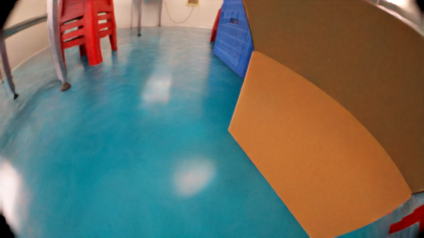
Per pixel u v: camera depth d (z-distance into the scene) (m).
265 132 0.269
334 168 0.150
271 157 0.265
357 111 0.110
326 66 0.125
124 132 0.316
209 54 0.951
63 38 0.408
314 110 0.171
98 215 0.156
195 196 0.240
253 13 0.170
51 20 0.172
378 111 0.080
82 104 0.354
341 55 0.096
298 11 0.106
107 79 0.499
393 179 0.064
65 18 0.334
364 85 0.086
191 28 2.413
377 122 0.085
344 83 0.112
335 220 0.139
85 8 0.369
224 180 0.276
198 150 0.324
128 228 0.162
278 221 0.216
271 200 0.252
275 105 0.234
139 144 0.301
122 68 0.598
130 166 0.254
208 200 0.238
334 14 0.072
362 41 0.064
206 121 0.404
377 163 0.090
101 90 0.432
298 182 0.212
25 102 0.252
